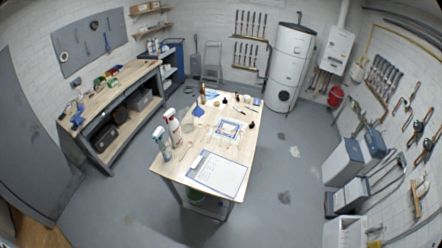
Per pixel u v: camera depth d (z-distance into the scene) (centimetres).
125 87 152.2
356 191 100.3
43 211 73.6
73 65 116.7
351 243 87.6
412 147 56.8
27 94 63.0
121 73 177.5
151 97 237.1
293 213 140.6
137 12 163.7
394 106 91.0
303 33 161.1
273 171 181.7
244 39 252.4
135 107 213.2
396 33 66.8
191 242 119.7
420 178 34.5
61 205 106.2
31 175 66.5
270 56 251.3
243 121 120.7
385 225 59.9
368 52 139.5
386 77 99.3
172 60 266.4
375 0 83.6
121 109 184.0
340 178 143.2
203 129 113.4
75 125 100.4
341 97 215.8
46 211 78.6
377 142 101.6
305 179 171.3
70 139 135.9
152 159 188.1
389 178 81.6
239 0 205.7
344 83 221.9
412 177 48.0
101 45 147.7
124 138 179.5
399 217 46.1
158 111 258.4
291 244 114.8
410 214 33.4
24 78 54.1
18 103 48.4
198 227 131.9
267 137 223.1
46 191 85.8
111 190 148.9
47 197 85.6
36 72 68.7
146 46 239.0
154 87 254.8
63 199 111.4
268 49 250.8
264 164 189.3
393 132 90.1
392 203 64.2
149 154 193.4
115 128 173.5
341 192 125.5
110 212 128.7
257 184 169.1
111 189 149.8
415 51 42.7
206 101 138.6
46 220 74.7
